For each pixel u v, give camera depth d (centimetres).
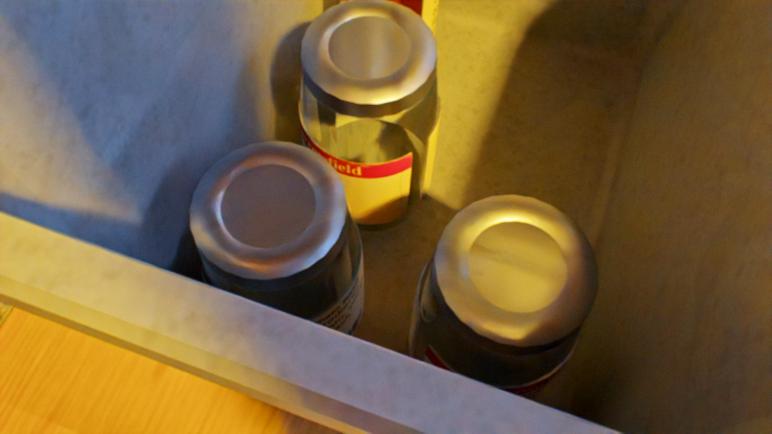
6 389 39.3
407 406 12.8
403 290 42.3
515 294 27.9
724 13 35.6
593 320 38.8
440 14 53.4
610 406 31.3
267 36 40.2
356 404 12.8
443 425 12.7
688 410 23.8
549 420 12.8
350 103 32.9
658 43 47.4
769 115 25.9
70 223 27.8
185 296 13.8
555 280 28.2
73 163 27.1
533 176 46.5
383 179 37.9
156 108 31.4
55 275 14.0
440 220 44.8
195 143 35.5
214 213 29.3
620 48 50.6
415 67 33.4
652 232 34.3
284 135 46.4
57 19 24.3
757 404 19.8
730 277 24.3
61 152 26.2
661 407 26.0
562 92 50.1
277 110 44.3
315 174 30.3
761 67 28.3
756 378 20.3
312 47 33.9
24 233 14.5
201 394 39.3
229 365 13.3
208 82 35.2
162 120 32.1
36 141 24.9
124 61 28.4
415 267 43.1
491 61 51.4
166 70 31.4
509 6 51.0
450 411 12.8
